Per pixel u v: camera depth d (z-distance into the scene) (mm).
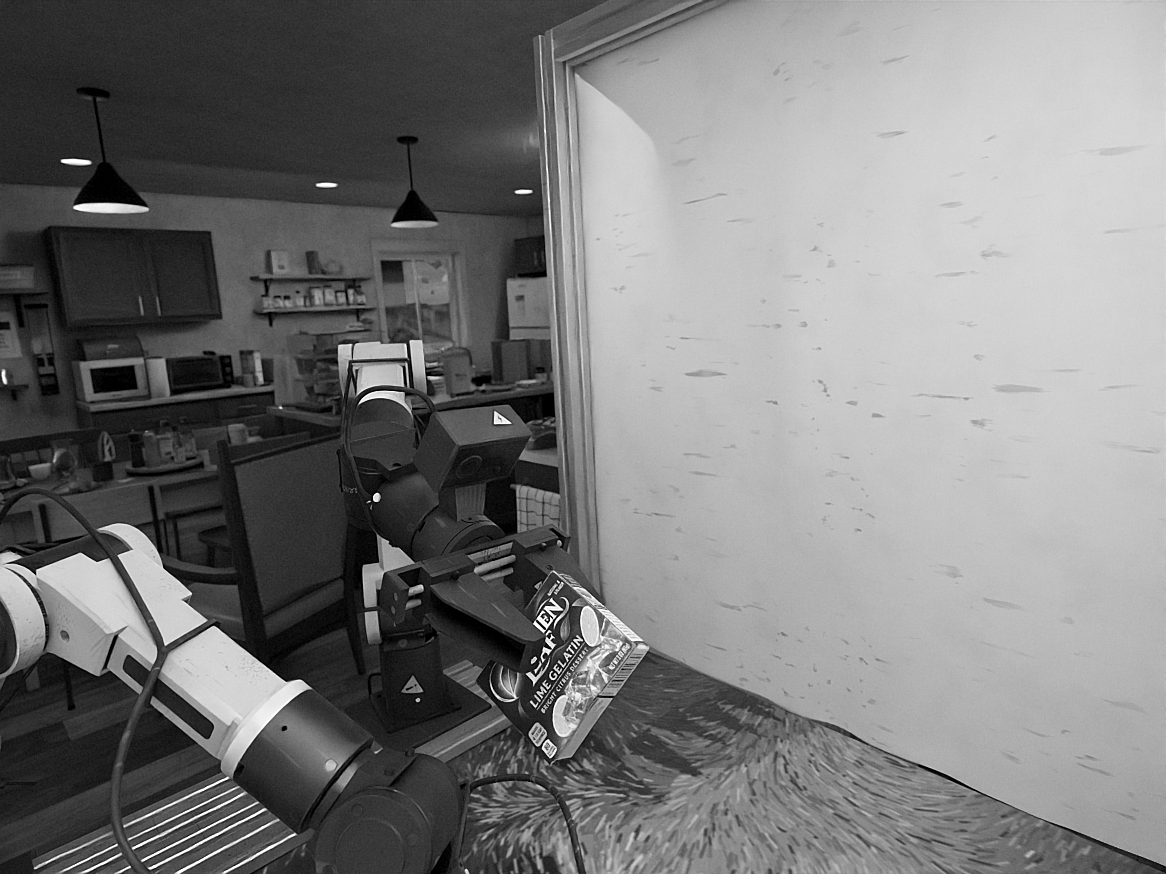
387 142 4128
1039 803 667
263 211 5866
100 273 4853
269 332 5989
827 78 711
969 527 677
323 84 3050
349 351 747
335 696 2604
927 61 641
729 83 793
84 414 4860
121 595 396
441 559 452
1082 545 610
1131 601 592
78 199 2955
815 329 762
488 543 484
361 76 2973
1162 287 545
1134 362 565
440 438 442
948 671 716
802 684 842
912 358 691
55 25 2328
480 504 488
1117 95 546
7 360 4787
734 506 879
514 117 3729
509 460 483
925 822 670
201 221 5546
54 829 1982
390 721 796
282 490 2306
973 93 619
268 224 5904
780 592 846
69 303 4755
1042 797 664
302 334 3651
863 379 733
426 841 344
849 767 753
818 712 838
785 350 789
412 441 543
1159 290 547
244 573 2208
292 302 6102
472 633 427
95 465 3069
